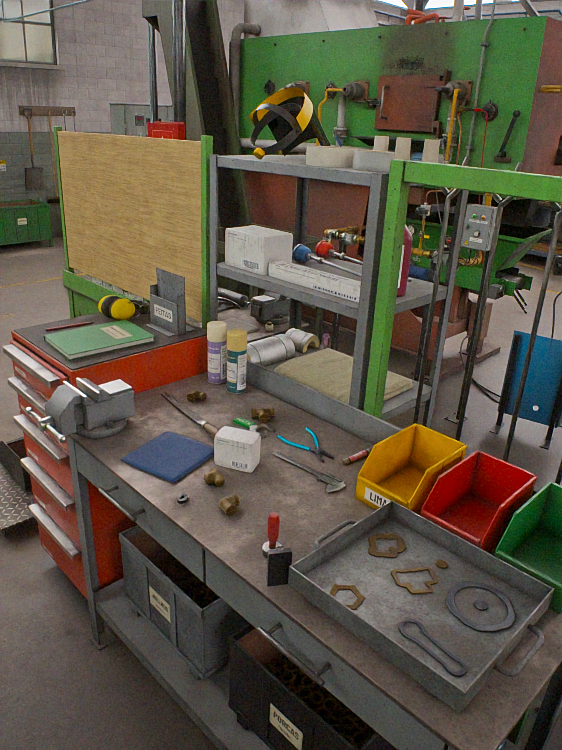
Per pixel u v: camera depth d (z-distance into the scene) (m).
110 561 2.064
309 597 1.071
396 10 11.939
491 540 1.205
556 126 3.403
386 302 1.562
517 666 0.920
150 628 1.848
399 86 3.616
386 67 3.686
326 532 1.280
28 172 7.922
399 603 1.072
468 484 1.402
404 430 1.457
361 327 1.646
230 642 1.464
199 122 4.425
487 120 3.307
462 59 3.323
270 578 1.116
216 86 4.608
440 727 0.864
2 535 2.475
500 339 5.169
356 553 1.195
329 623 1.046
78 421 1.591
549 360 3.384
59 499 1.943
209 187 2.008
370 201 1.516
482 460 1.375
